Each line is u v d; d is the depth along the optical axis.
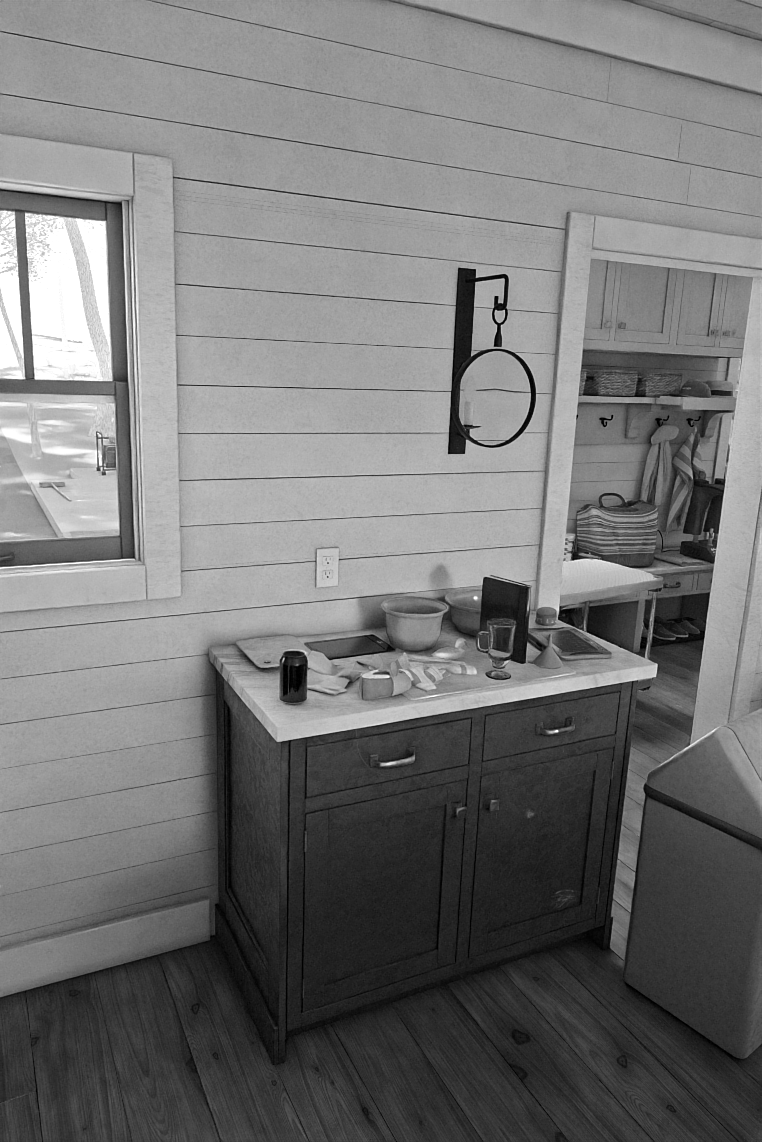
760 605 3.263
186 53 1.939
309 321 2.217
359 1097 1.979
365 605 2.493
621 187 2.557
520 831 2.260
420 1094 1.994
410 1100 1.976
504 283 2.223
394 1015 2.234
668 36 2.485
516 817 2.242
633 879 2.878
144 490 2.106
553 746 2.238
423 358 2.391
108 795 2.270
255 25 1.991
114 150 1.903
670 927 2.224
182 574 2.221
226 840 2.377
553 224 2.481
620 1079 2.057
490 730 2.121
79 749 2.205
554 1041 2.167
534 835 2.288
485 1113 1.949
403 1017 2.228
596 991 2.348
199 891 2.464
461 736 2.083
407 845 2.096
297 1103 1.957
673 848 2.187
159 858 2.381
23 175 1.834
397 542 2.492
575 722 2.248
